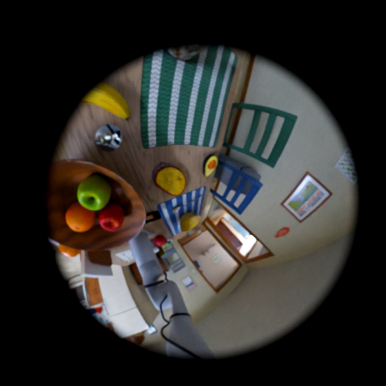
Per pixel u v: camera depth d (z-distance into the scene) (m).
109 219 0.131
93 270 0.107
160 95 0.087
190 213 0.460
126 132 0.105
